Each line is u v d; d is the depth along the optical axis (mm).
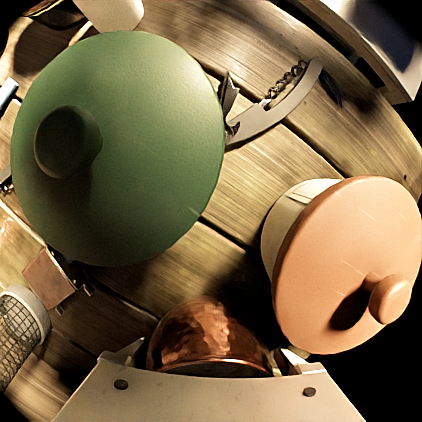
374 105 173
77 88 90
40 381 194
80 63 89
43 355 227
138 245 110
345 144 181
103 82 91
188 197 106
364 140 180
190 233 194
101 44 88
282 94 172
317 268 114
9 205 184
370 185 107
